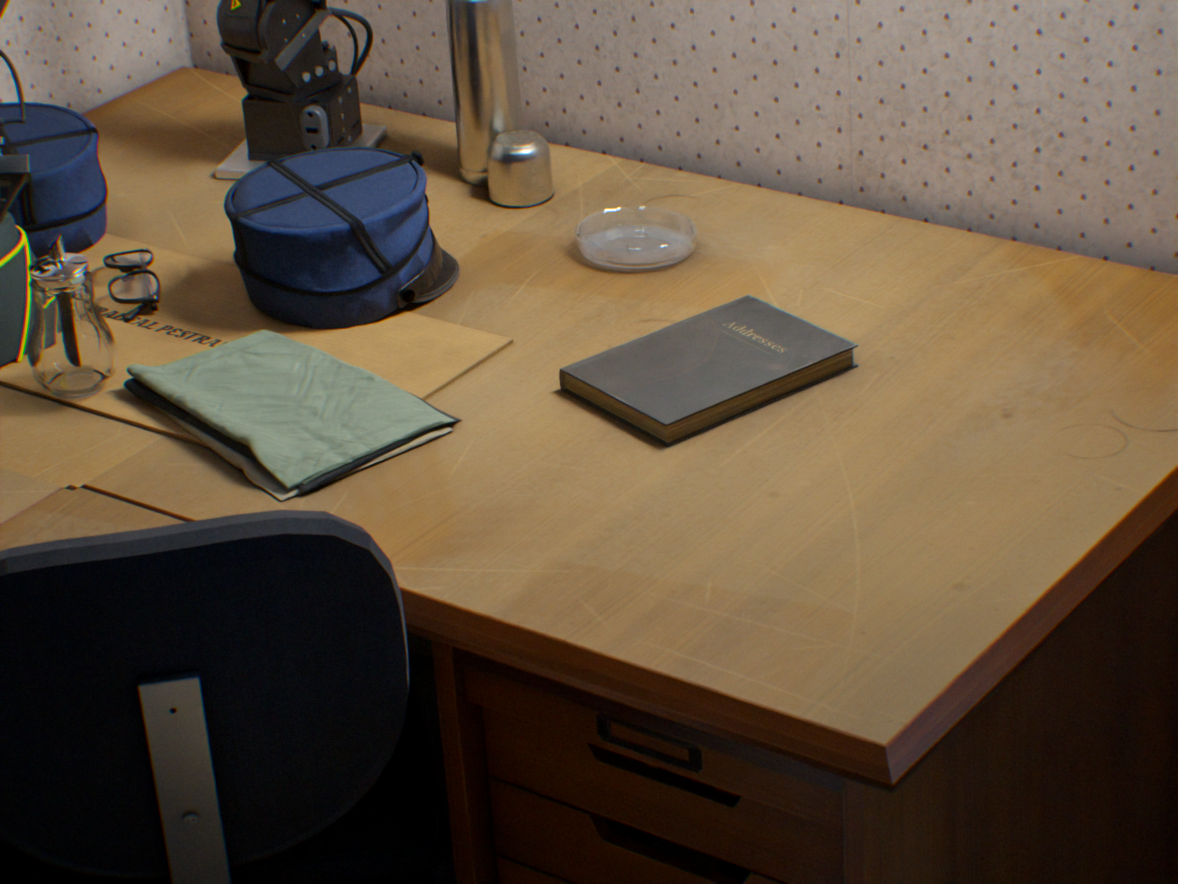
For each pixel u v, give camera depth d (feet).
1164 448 7.764
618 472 7.843
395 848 7.972
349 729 7.214
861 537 7.449
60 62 10.422
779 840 7.235
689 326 8.454
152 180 9.911
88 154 9.251
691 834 7.418
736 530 7.522
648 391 8.101
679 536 7.514
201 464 8.041
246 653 6.935
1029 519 7.475
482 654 7.233
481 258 9.156
